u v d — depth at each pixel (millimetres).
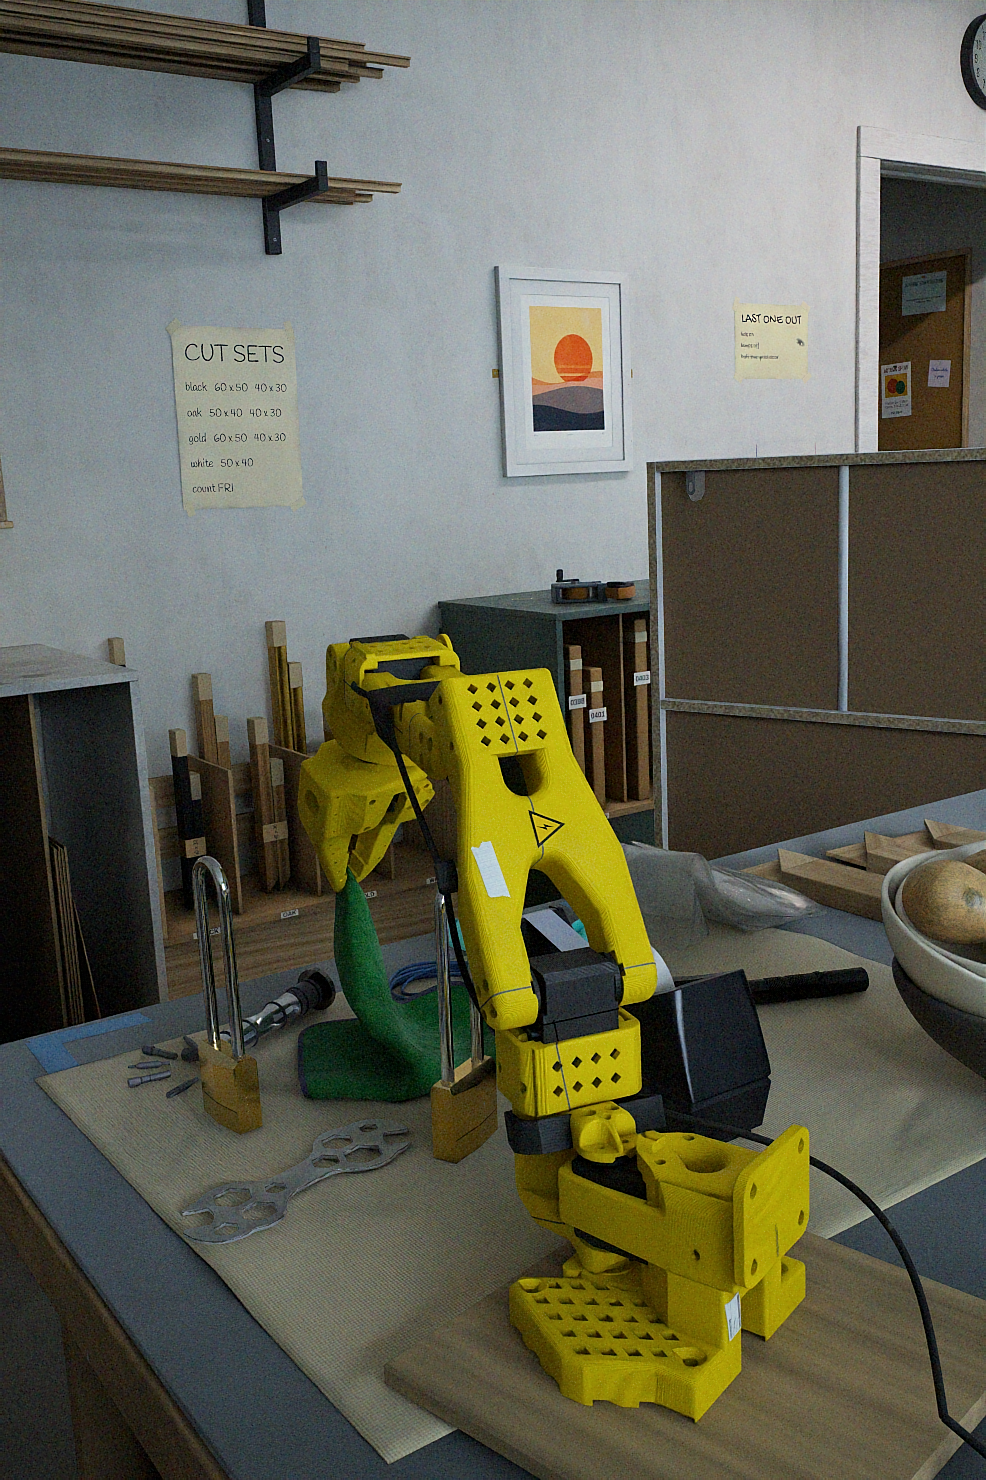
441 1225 609
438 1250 590
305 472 3246
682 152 3748
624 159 3643
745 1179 459
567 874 549
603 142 3598
